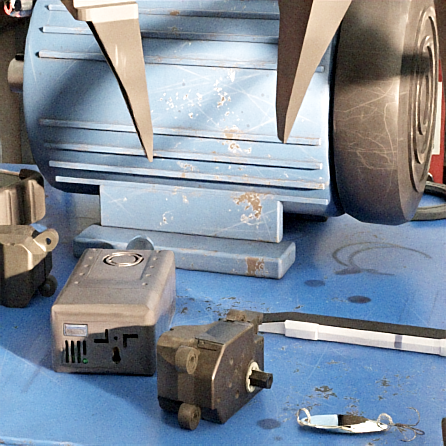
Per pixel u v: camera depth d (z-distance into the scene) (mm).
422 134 885
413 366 727
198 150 871
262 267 864
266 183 868
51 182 945
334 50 836
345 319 771
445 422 348
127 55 588
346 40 829
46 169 929
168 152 878
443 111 2940
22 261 811
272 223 885
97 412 677
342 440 643
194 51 859
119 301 717
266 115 844
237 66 846
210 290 847
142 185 911
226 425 661
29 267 812
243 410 677
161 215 912
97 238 905
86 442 645
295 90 627
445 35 339
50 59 892
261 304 822
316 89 831
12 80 975
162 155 880
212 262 875
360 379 712
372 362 733
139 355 715
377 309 811
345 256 908
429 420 663
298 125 839
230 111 852
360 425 648
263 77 842
